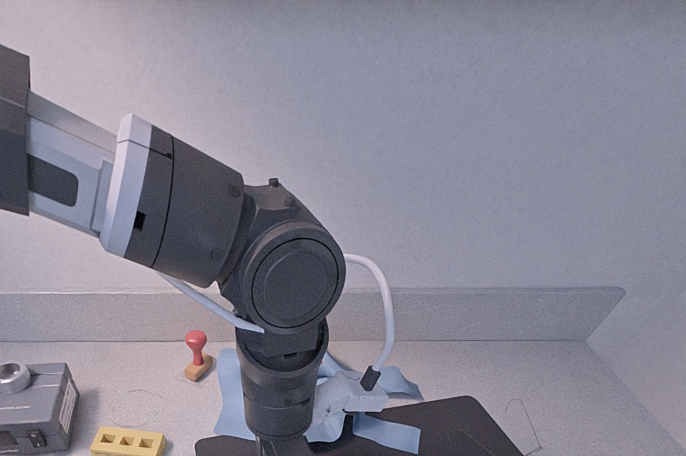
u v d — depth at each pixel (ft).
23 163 0.496
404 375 1.994
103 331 2.086
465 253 1.842
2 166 0.493
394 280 1.944
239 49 1.289
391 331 0.915
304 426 0.988
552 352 2.121
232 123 1.442
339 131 1.466
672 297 2.044
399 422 1.774
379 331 2.115
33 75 1.331
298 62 1.316
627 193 1.649
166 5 1.210
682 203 1.684
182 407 1.840
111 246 0.596
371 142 1.495
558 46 1.296
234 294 0.695
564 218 1.725
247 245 0.635
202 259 0.616
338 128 1.459
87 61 1.306
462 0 1.212
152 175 0.532
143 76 1.337
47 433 1.547
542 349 2.137
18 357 2.055
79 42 1.270
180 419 1.792
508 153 1.530
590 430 1.773
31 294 1.910
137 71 1.327
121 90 1.365
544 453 1.688
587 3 1.221
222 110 1.412
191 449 1.684
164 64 1.315
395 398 1.890
